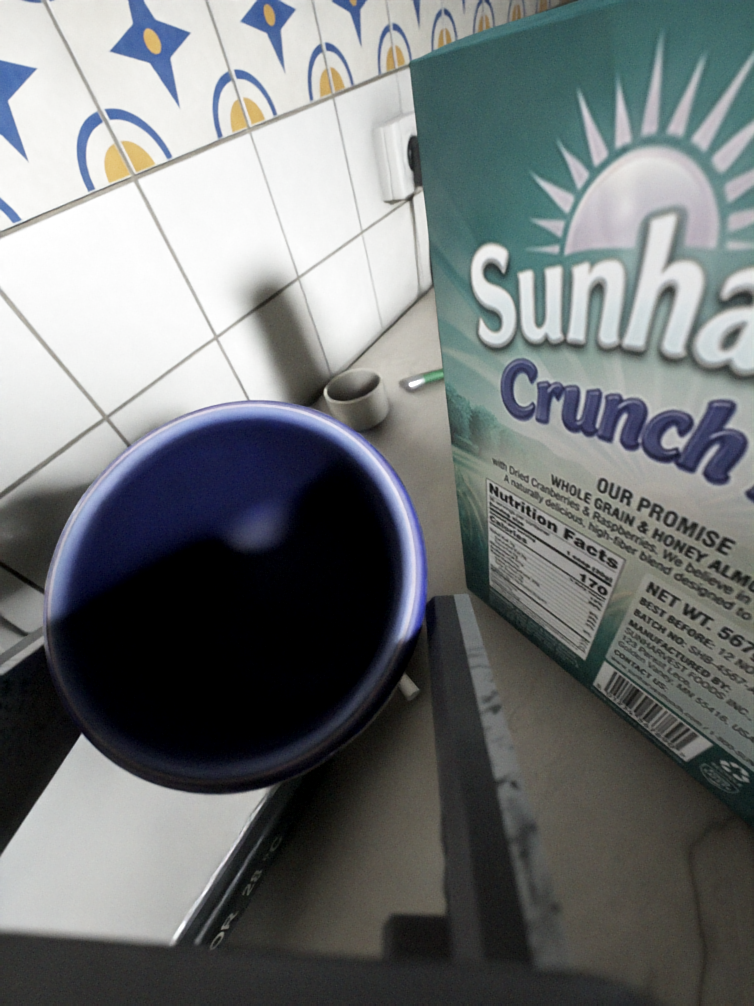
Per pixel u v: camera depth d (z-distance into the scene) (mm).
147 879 211
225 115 377
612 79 85
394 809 247
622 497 149
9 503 329
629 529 155
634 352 115
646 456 131
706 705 179
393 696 290
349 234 546
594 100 90
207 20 343
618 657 212
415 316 672
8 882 224
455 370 182
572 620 228
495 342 154
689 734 201
